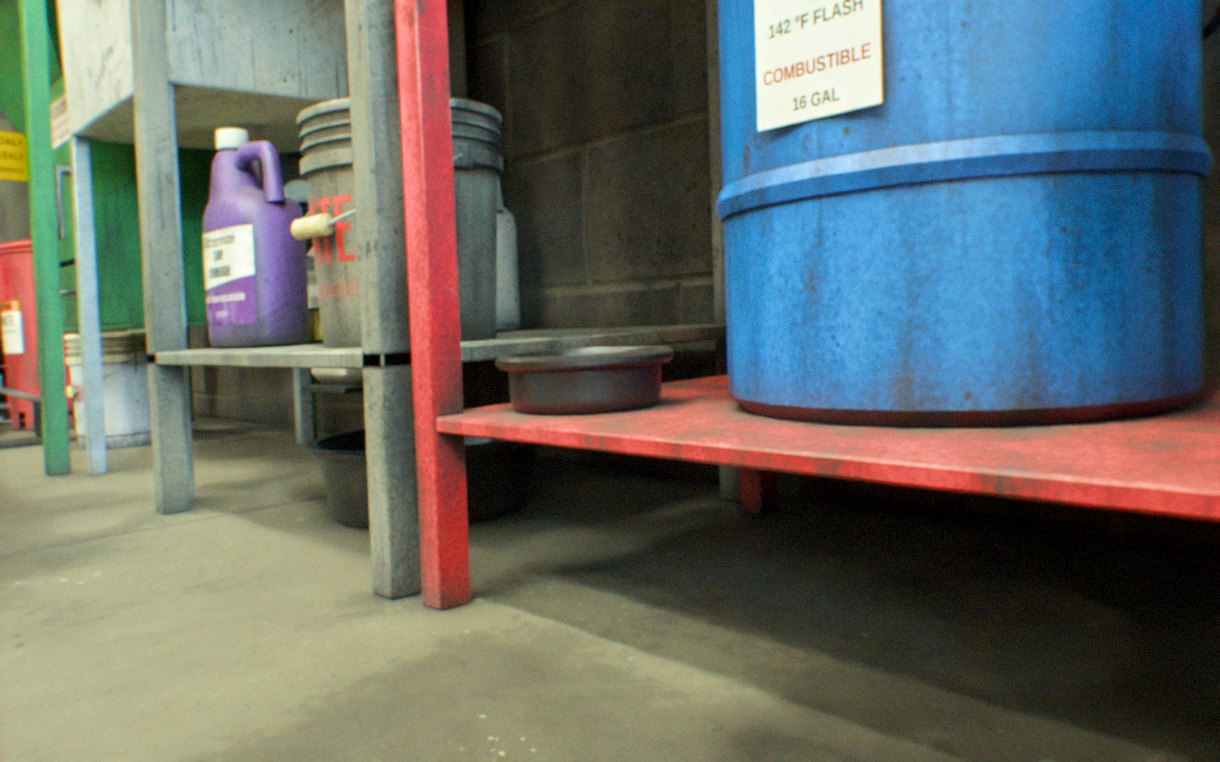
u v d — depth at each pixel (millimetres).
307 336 1374
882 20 628
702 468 1427
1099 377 609
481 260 1125
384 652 776
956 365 619
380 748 603
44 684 746
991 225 607
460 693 683
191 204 2086
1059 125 601
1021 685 648
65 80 1844
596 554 1046
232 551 1160
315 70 1646
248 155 1380
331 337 1114
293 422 2503
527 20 1689
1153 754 543
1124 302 613
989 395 612
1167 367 629
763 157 706
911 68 620
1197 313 655
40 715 685
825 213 660
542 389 827
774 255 702
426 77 860
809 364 678
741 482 1217
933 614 800
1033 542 1010
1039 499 464
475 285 1117
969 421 624
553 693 673
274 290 1331
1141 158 607
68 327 2065
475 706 659
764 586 900
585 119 1583
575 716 634
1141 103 612
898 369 633
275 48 1597
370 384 927
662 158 1456
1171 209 629
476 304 1120
